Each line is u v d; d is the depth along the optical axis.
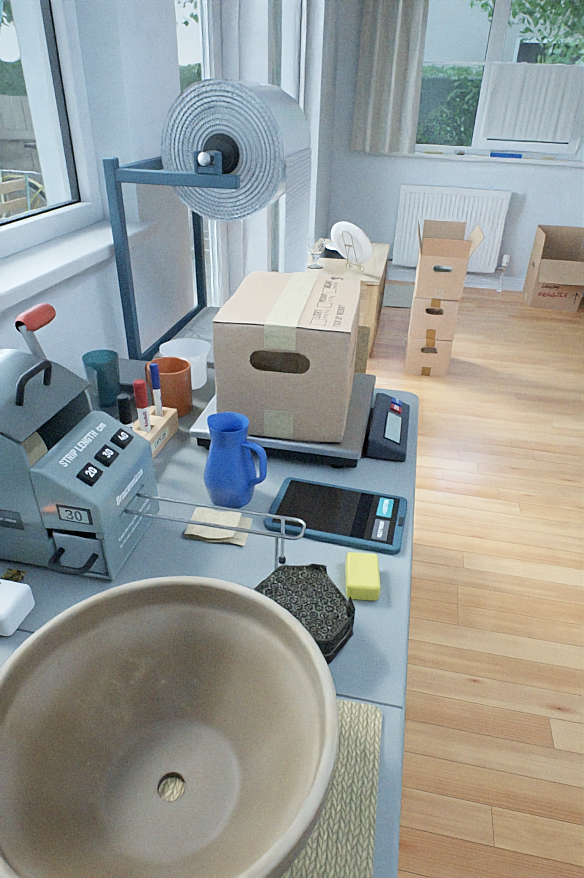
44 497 0.667
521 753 1.324
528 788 1.256
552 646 1.588
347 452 0.923
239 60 2.357
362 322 3.142
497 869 1.121
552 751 1.330
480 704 1.429
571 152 4.050
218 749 0.533
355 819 0.494
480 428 2.625
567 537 1.987
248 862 0.400
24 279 0.995
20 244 1.151
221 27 2.299
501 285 4.536
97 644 0.538
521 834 1.176
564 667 1.529
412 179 4.285
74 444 0.700
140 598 0.553
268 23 2.285
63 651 0.517
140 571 0.747
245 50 2.341
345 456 0.927
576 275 3.942
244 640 0.553
